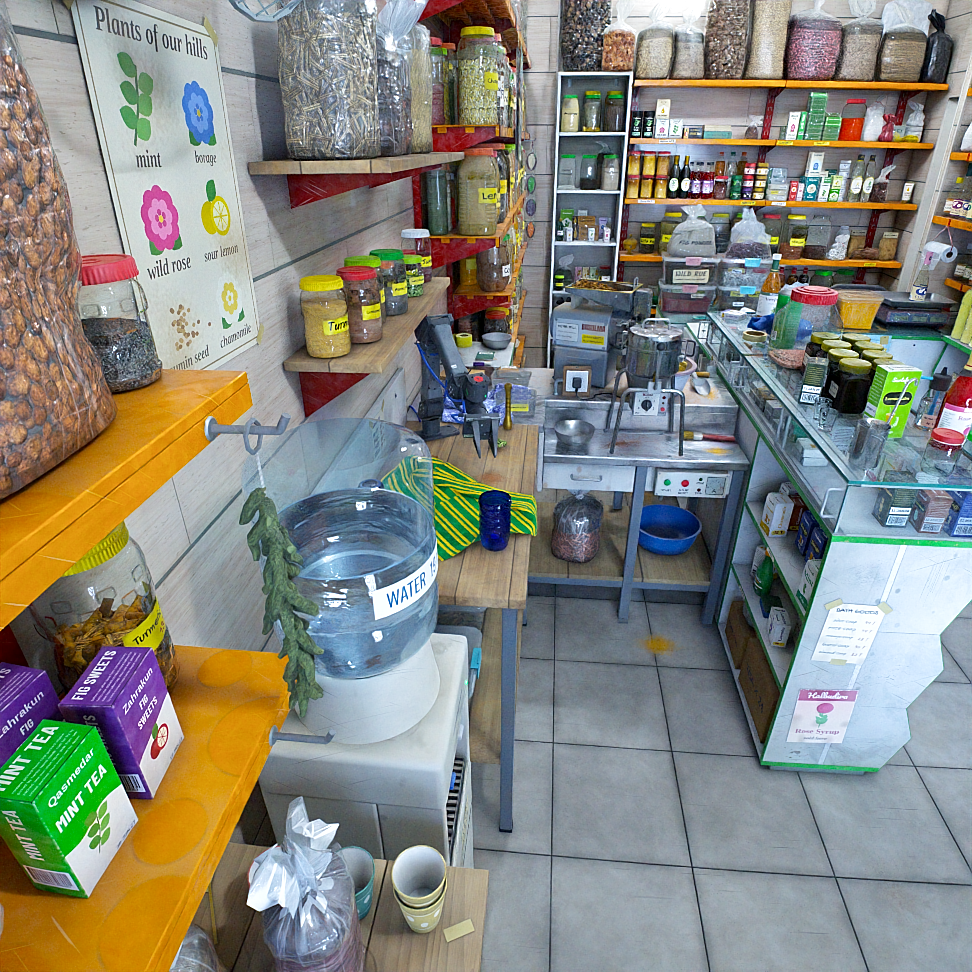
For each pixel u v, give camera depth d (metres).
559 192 4.459
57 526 0.361
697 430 2.514
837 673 1.824
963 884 1.715
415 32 1.453
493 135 2.230
